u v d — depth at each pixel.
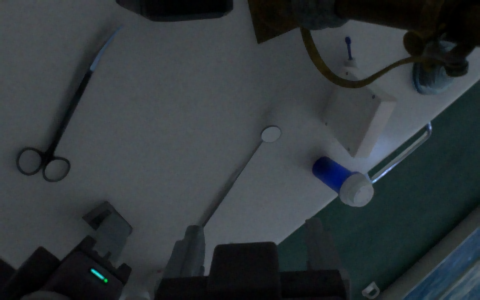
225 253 0.187
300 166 0.538
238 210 0.521
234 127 0.464
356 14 0.311
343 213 1.586
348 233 1.655
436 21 0.231
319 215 1.526
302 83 0.481
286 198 0.552
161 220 0.473
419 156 1.651
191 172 0.463
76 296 0.286
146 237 0.473
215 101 0.438
